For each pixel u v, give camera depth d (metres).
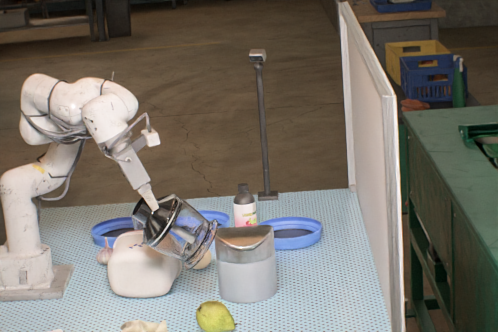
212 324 2.503
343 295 2.691
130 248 2.749
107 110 2.492
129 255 2.725
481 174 3.357
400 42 6.683
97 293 2.817
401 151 5.749
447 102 5.900
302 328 2.528
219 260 2.693
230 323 2.528
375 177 2.683
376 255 2.810
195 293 2.773
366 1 7.457
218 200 3.479
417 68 6.267
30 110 2.657
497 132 4.194
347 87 3.403
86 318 2.669
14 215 2.807
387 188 2.169
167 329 2.577
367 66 2.420
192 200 3.498
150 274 2.728
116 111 2.505
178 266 2.828
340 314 2.585
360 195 3.287
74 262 3.043
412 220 4.232
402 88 6.226
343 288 2.733
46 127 2.670
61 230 3.311
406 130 4.146
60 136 2.586
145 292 2.746
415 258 4.270
